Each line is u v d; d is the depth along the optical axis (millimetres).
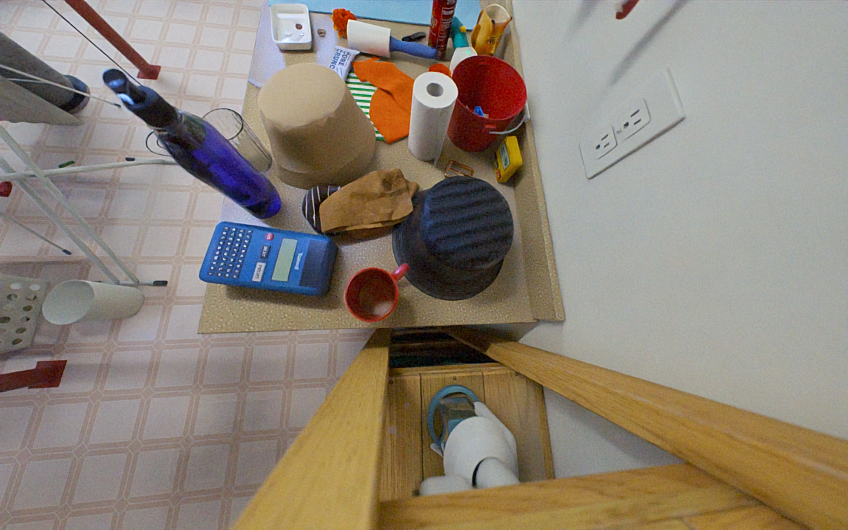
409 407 396
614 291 295
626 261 280
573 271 363
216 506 991
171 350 1107
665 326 240
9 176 780
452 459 270
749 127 184
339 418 183
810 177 157
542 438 410
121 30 1496
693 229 218
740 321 188
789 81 165
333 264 404
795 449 133
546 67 429
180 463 1011
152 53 1483
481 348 582
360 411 194
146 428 1026
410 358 644
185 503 981
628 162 278
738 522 129
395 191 429
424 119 389
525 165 464
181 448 1024
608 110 305
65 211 1198
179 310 1152
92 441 993
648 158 256
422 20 588
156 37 1515
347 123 377
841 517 114
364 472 123
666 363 239
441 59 573
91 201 1225
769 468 136
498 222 345
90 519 935
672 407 189
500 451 265
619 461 288
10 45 1100
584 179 343
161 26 1540
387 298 412
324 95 339
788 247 165
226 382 1103
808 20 158
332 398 223
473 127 435
